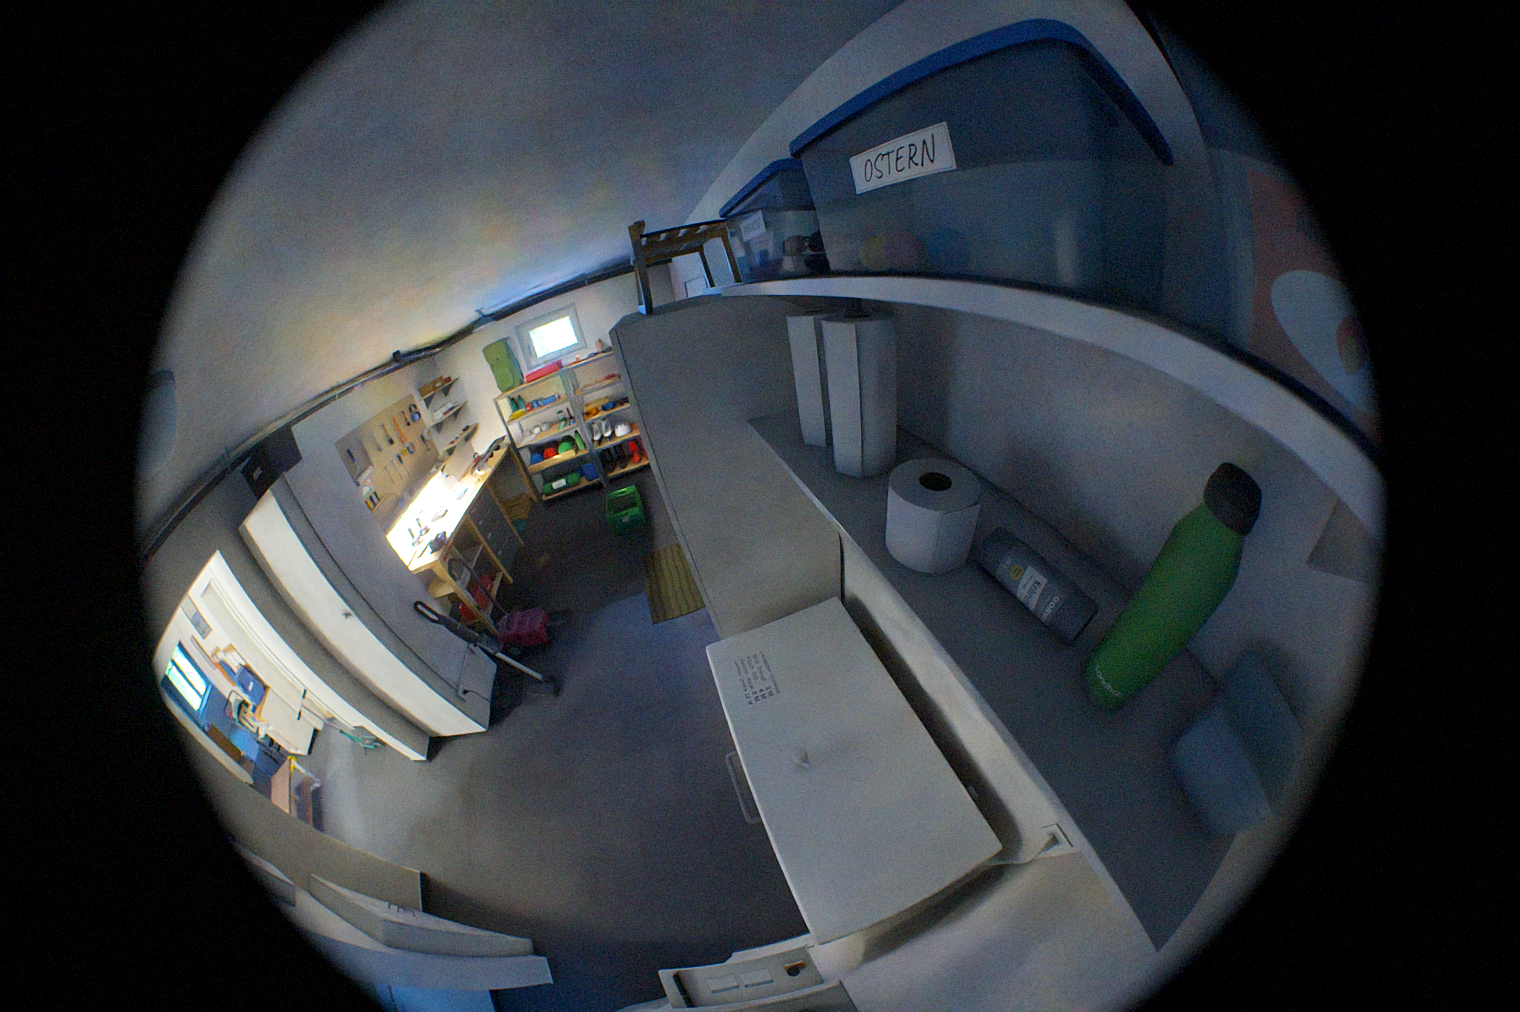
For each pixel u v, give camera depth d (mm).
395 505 2037
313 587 794
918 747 810
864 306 701
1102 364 273
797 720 960
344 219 220
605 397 4035
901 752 811
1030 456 436
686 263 2432
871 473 599
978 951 198
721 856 1144
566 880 971
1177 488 213
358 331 859
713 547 1117
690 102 486
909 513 382
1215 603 103
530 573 3070
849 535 496
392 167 209
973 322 449
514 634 2181
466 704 1593
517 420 3407
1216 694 131
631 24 172
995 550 360
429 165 288
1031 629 312
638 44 229
